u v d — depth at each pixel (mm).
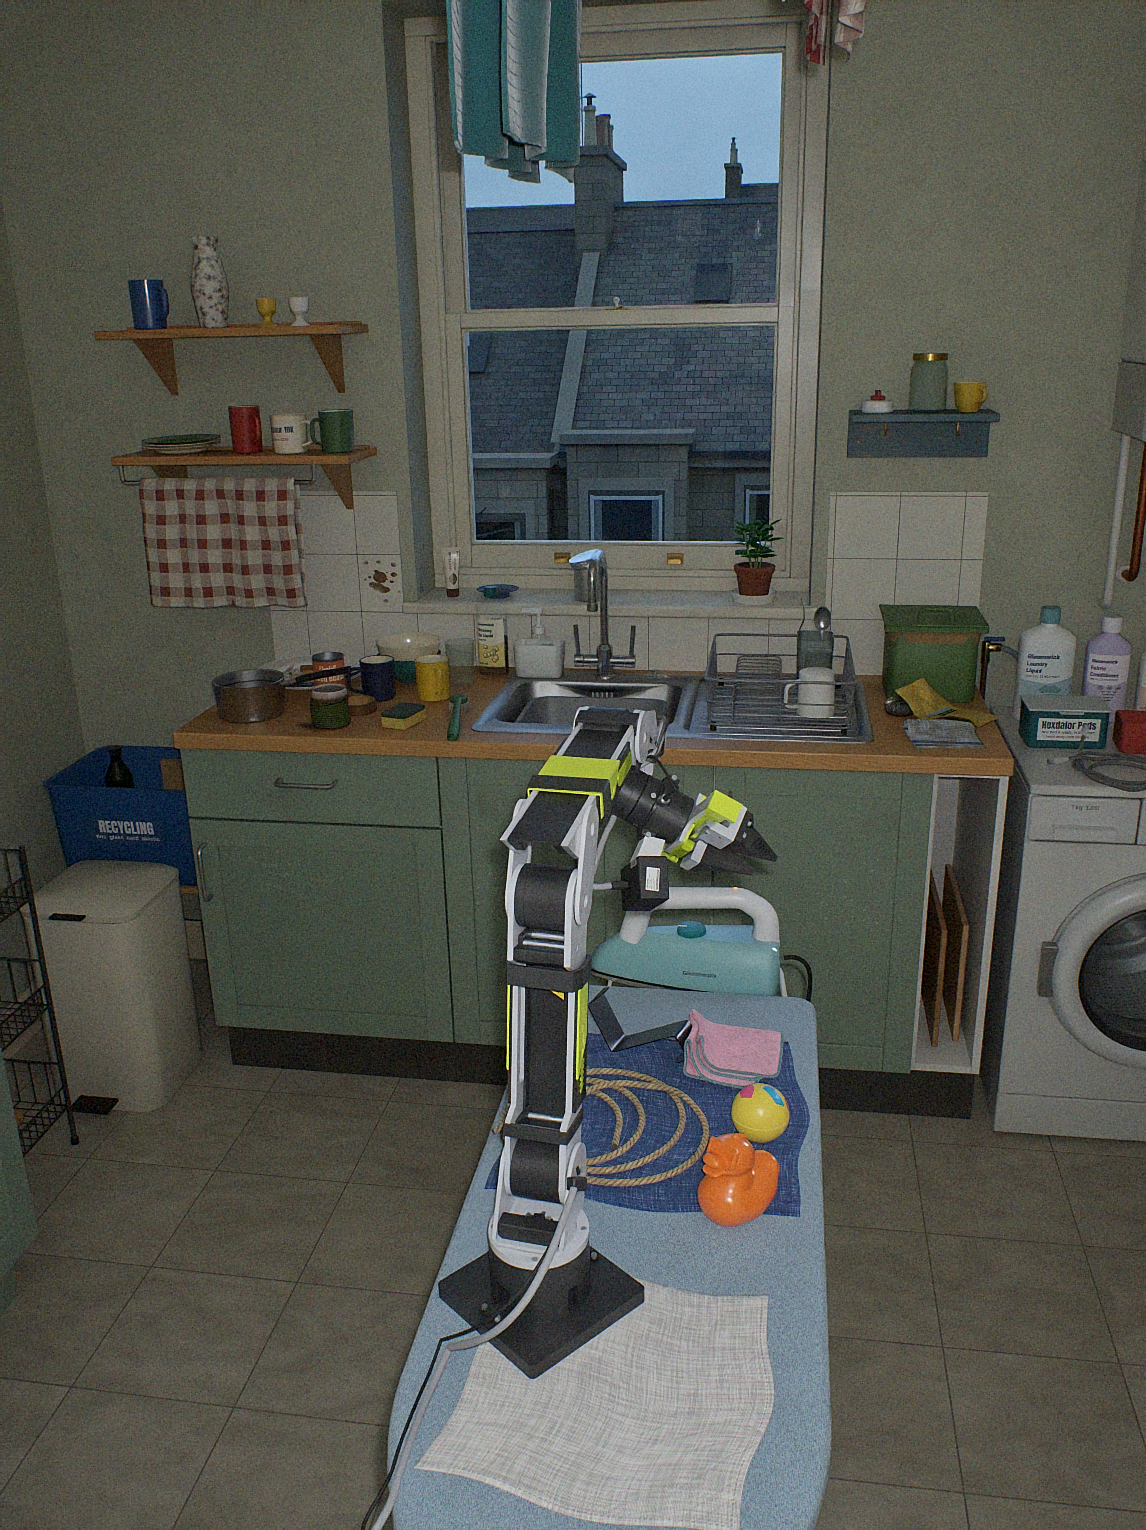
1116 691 2899
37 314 3170
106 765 3489
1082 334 2811
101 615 3416
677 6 2876
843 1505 1961
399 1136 2886
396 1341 2301
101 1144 2876
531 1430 1055
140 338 2926
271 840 2875
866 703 2894
